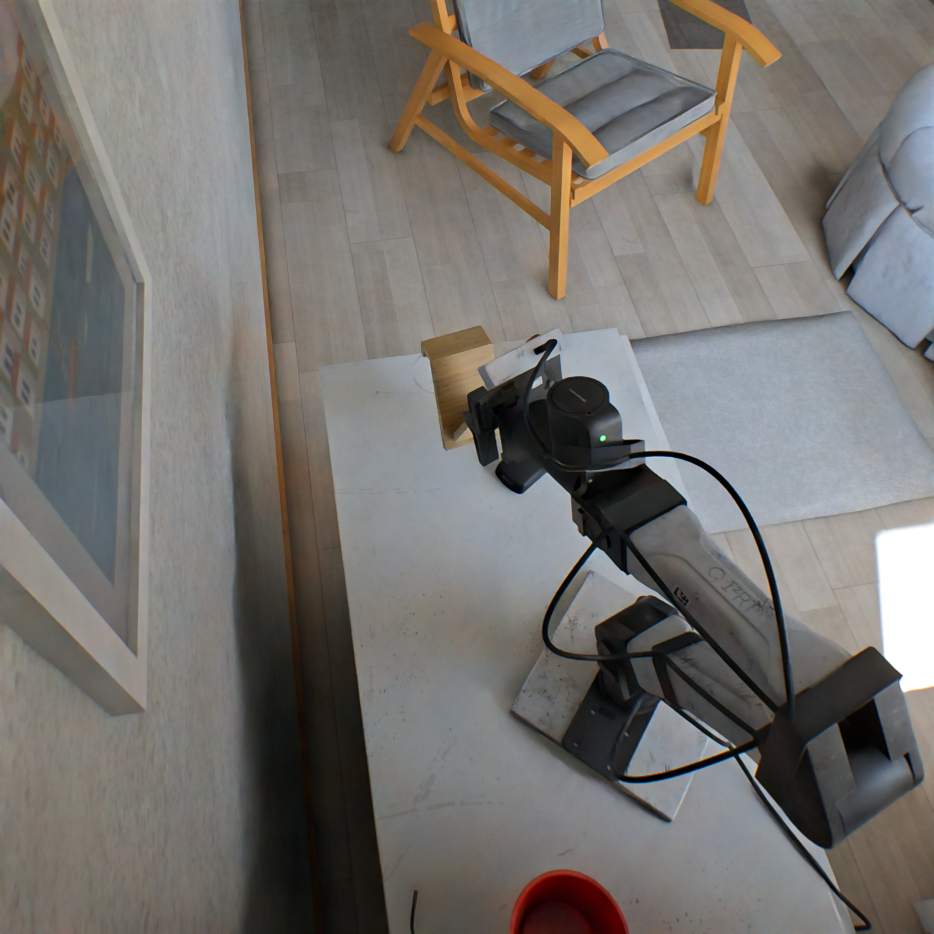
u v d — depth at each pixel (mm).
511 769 951
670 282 2580
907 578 2051
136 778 559
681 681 798
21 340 410
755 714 710
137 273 683
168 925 590
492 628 1041
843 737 653
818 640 653
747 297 2547
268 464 1901
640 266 2617
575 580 1075
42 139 486
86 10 704
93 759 480
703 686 768
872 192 2410
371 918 1660
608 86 2556
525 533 1111
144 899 542
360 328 2481
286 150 2916
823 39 3273
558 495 1142
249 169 2608
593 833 915
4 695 374
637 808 929
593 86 2555
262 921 994
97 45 728
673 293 2556
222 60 2099
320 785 1794
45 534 409
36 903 379
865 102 3060
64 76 533
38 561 378
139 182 834
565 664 1003
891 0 3421
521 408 905
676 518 762
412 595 1064
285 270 2608
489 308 2523
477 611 1053
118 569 528
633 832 916
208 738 816
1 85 429
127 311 644
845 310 2519
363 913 1665
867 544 2101
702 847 908
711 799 934
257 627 1313
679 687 807
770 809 924
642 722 957
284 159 2890
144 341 661
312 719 1869
